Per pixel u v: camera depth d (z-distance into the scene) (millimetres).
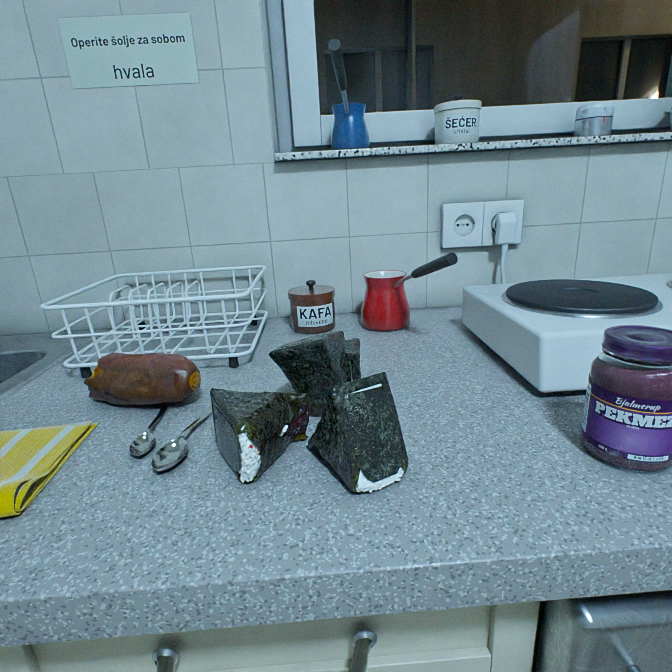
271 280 830
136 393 484
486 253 833
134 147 746
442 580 278
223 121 740
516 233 810
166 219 785
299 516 321
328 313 739
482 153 776
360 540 296
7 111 719
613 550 277
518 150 777
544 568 279
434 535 296
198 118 736
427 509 321
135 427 463
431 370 565
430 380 536
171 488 360
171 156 753
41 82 709
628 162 793
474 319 655
